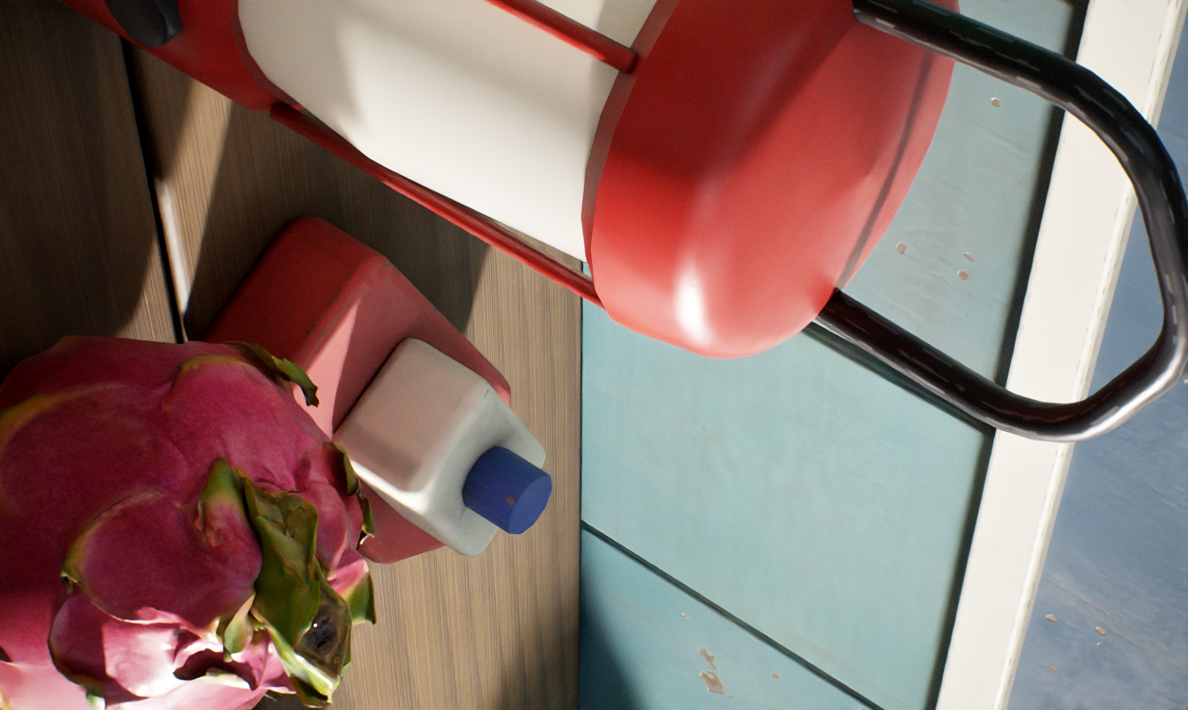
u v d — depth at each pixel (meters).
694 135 0.301
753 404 0.611
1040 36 0.468
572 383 0.647
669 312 0.318
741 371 0.605
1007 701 0.589
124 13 0.352
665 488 0.664
